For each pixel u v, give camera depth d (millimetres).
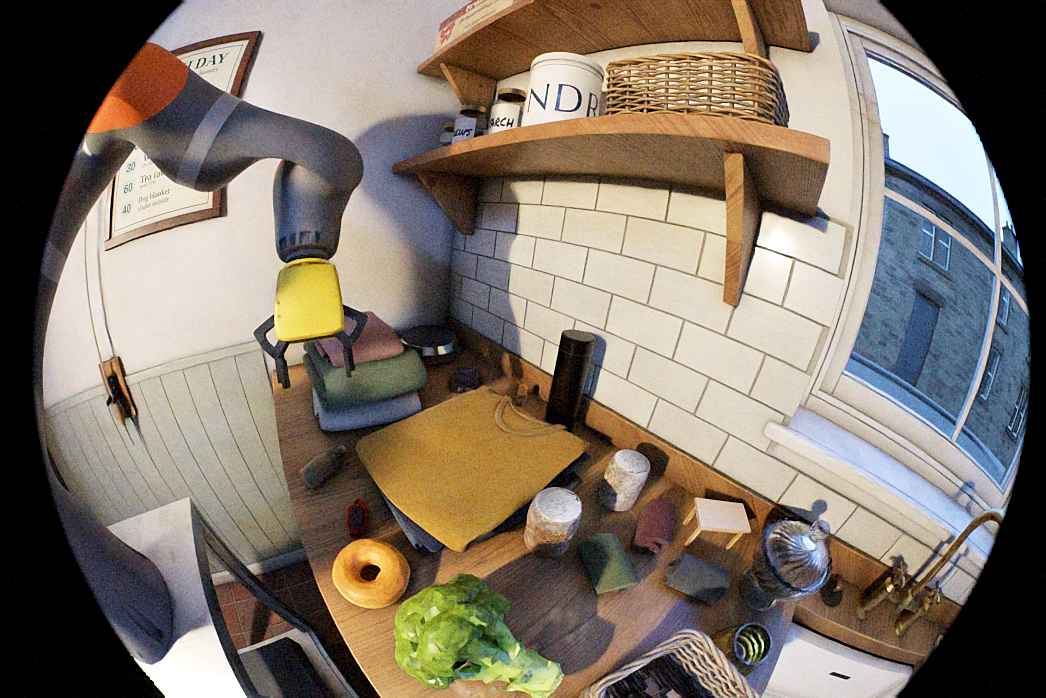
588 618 294
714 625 263
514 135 371
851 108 207
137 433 330
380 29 435
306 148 250
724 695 135
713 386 469
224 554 334
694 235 439
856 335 368
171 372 424
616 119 263
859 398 368
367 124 594
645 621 286
